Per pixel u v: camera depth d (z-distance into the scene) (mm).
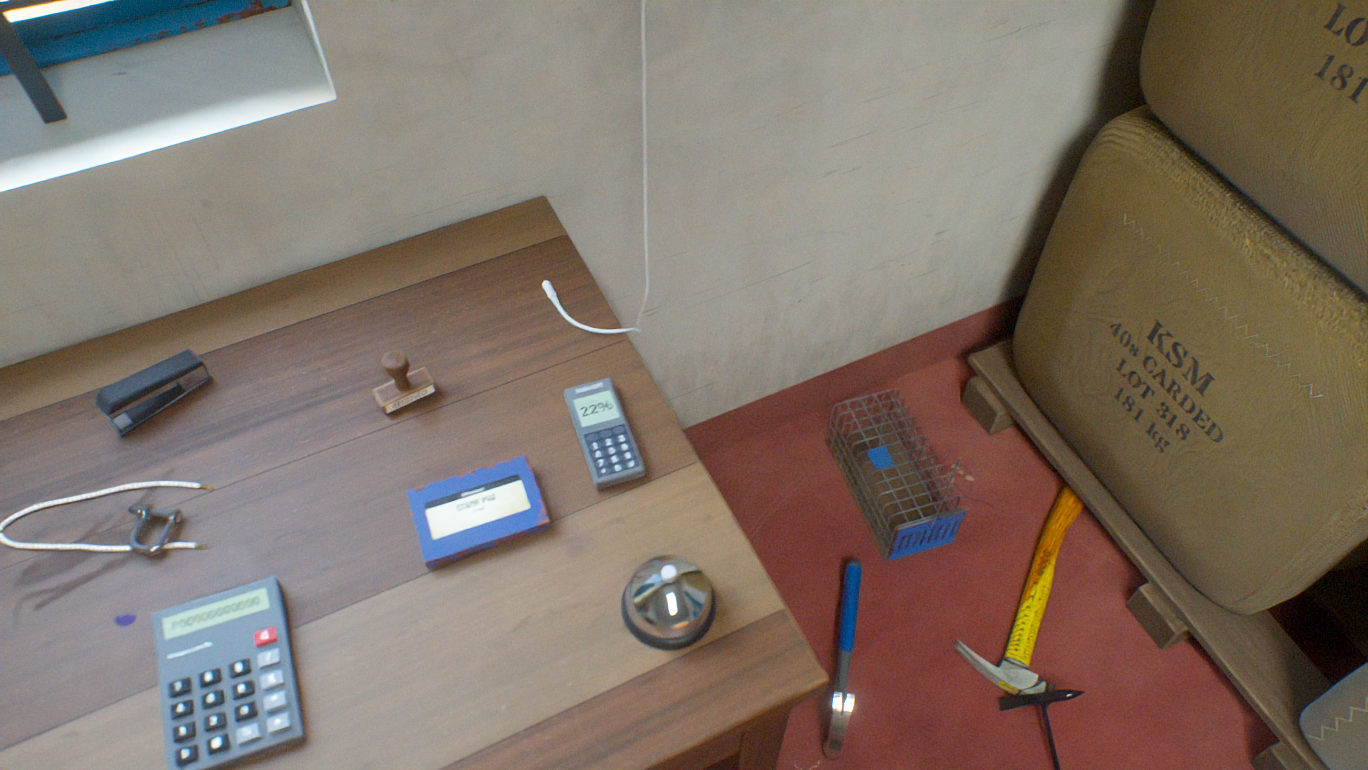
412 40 1046
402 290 1161
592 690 898
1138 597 1728
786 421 1975
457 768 860
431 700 893
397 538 982
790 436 1966
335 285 1164
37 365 1097
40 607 940
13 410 1064
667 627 900
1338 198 1214
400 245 1201
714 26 1201
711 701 894
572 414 1050
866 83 1385
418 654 916
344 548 975
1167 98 1379
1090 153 1543
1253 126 1277
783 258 1588
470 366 1100
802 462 1933
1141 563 1722
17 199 987
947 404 2012
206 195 1072
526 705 891
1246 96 1269
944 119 1514
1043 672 1704
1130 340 1585
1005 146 1631
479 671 908
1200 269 1415
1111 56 1581
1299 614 1768
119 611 938
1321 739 1497
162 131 1025
